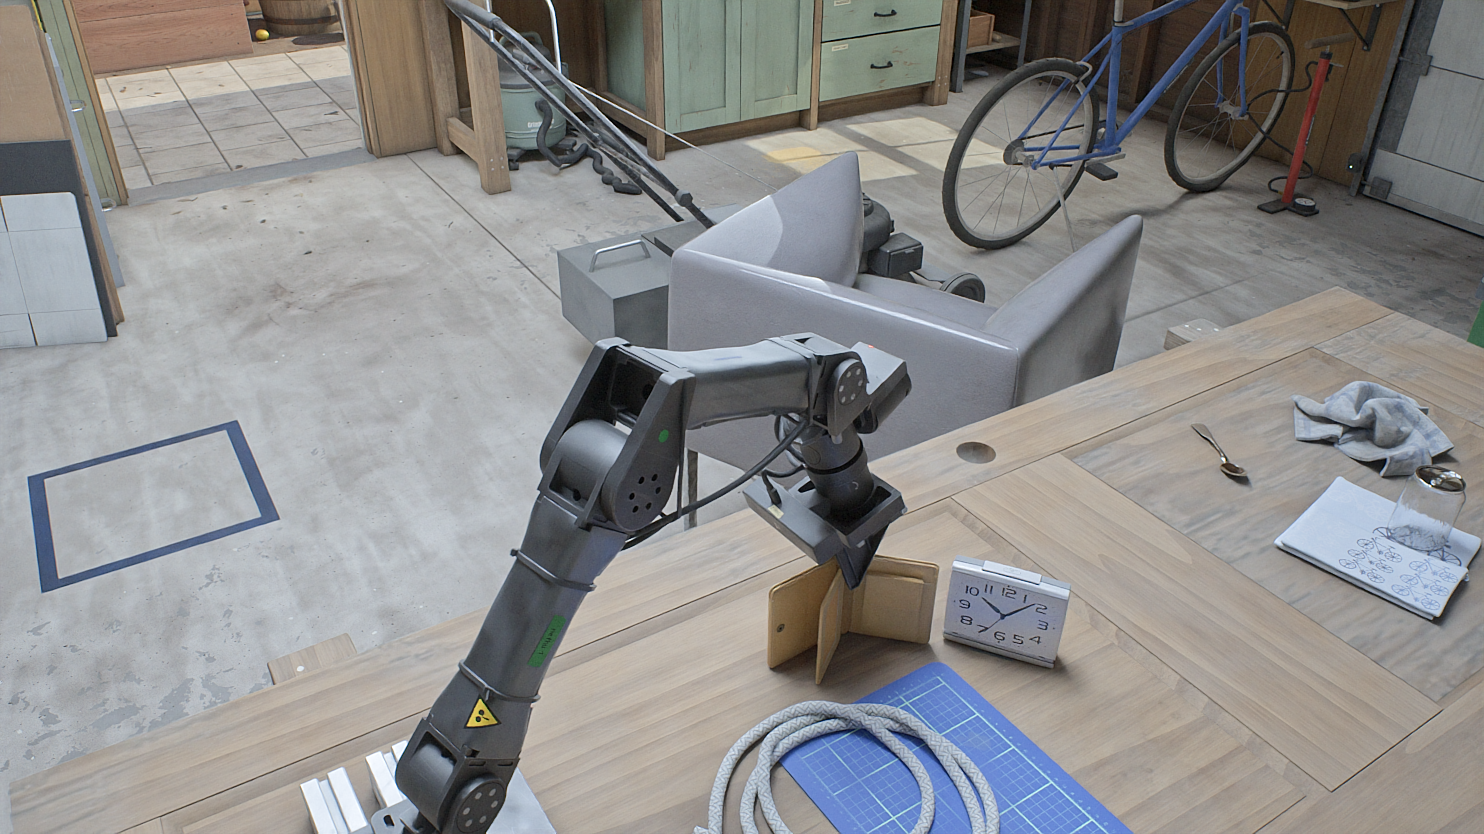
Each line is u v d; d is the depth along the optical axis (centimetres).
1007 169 451.9
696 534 133.3
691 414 84.5
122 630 222.2
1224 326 337.2
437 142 463.8
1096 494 140.6
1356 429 154.6
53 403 295.1
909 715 107.3
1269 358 170.8
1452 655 117.9
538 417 290.9
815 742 107.4
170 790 100.8
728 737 108.2
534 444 280.3
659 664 116.5
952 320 183.8
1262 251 385.0
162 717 203.0
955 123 502.1
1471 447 152.0
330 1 630.1
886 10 483.2
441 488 264.1
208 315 338.7
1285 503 140.9
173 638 220.5
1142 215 411.7
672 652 118.0
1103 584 126.1
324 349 321.0
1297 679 113.6
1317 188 437.8
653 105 445.8
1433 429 149.3
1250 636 119.0
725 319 204.4
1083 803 101.5
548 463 83.3
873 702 111.8
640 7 441.0
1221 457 149.6
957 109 520.0
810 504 107.3
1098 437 152.1
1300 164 411.9
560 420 83.8
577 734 108.4
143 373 308.8
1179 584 126.1
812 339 99.7
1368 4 393.6
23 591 231.7
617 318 277.9
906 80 507.2
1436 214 407.8
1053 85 555.8
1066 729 109.2
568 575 81.3
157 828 97.3
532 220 403.0
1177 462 148.5
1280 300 352.6
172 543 245.8
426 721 83.0
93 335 322.9
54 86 300.4
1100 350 218.6
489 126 411.2
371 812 100.3
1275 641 118.3
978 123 343.1
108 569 238.0
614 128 246.5
